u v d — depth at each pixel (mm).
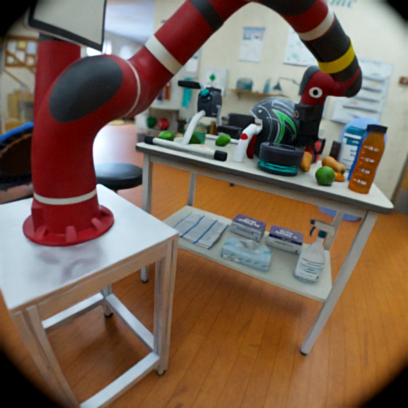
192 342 925
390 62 2367
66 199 452
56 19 331
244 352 909
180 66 560
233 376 808
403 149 2583
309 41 473
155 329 686
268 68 2972
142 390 716
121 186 1252
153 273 1281
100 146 3968
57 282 362
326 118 2866
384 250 1844
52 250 433
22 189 2003
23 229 462
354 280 1432
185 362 839
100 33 474
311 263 893
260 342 961
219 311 1098
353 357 909
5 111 4758
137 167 1444
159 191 2411
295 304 1194
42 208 448
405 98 2414
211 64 3265
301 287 898
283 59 2862
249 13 2843
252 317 1087
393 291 1352
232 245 1027
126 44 7440
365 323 1098
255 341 964
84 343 838
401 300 1273
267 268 952
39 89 385
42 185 428
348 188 730
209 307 1113
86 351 809
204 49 3238
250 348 929
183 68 3437
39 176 420
